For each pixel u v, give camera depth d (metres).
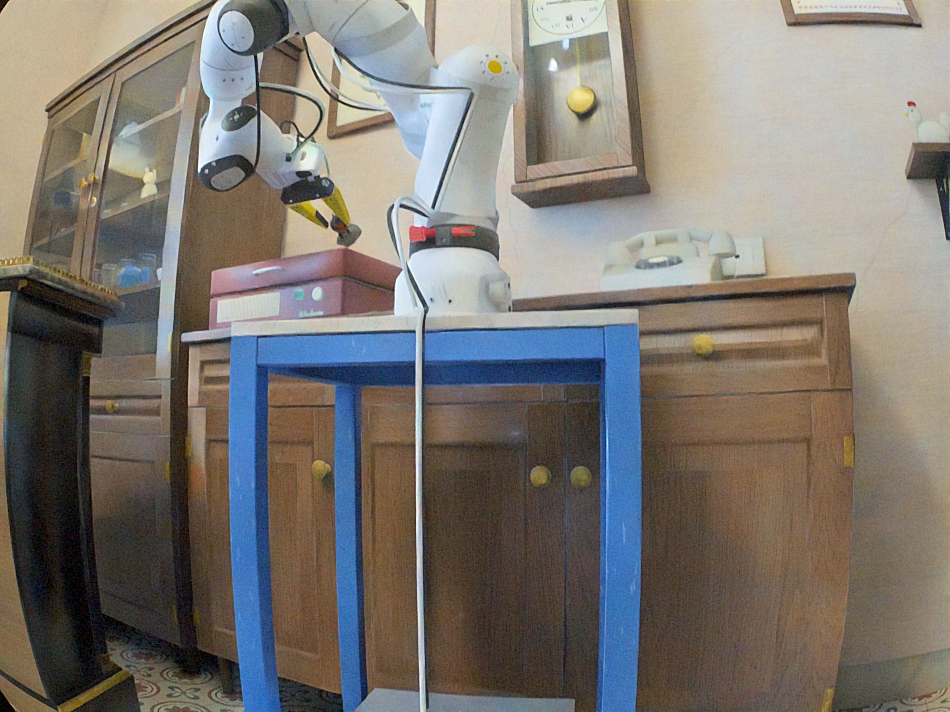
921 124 1.199
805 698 0.902
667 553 1.037
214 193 1.777
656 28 1.602
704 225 1.513
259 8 0.857
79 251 1.895
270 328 0.764
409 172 1.879
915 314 1.282
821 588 0.922
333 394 1.344
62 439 1.152
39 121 2.662
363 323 0.748
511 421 1.175
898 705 1.136
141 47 1.899
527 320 0.721
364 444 1.301
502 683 1.136
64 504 1.137
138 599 1.642
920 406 1.260
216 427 1.484
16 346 0.996
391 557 1.253
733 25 1.513
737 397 1.015
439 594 1.203
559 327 0.723
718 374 1.032
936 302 1.260
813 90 1.417
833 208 1.384
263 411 0.777
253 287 1.513
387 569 1.257
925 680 1.138
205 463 1.492
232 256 1.839
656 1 1.608
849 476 0.925
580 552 1.098
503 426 1.181
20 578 0.934
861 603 1.266
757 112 1.476
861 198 1.355
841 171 1.379
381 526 1.275
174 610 1.560
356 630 1.061
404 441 1.263
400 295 0.817
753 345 1.013
